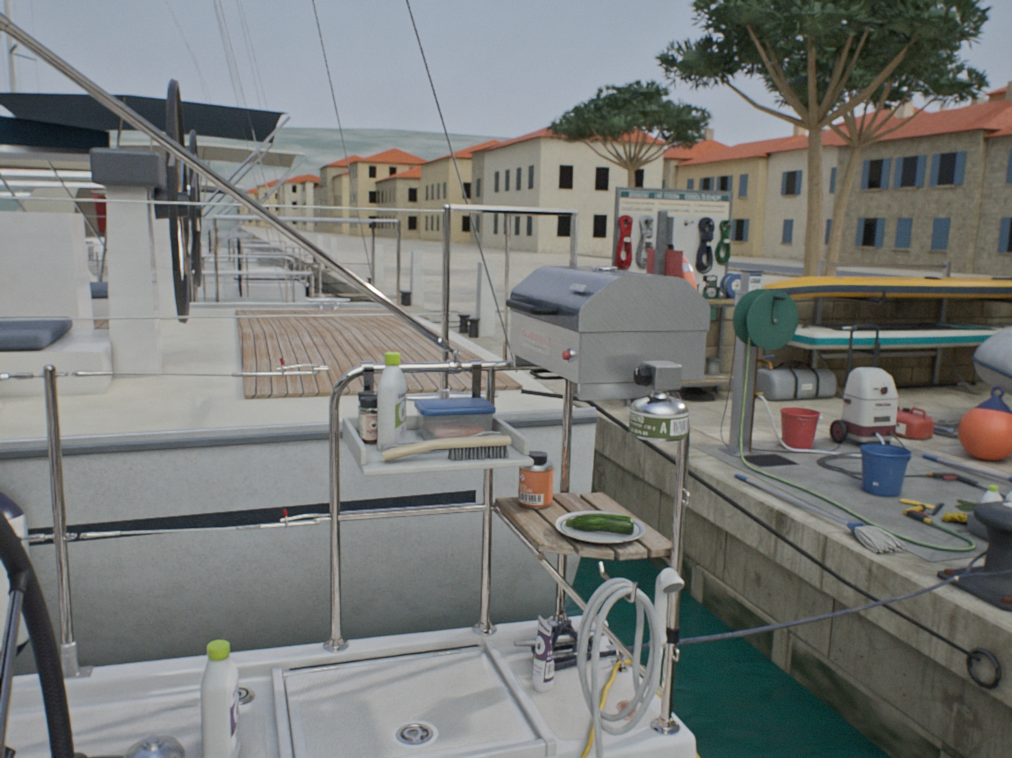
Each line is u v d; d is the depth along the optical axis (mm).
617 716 1714
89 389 2837
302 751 1688
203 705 1614
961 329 7925
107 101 1461
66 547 1842
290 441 2447
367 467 1669
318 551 2564
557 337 1737
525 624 2198
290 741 1735
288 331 4265
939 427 6516
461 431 1893
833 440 6184
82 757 1650
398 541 2646
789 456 5755
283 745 1689
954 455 5926
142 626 2493
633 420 1605
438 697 1893
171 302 4838
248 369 3250
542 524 1906
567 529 1853
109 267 3032
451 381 3175
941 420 6854
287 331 4264
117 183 2953
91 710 1843
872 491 4945
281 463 2451
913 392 8300
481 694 1910
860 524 4249
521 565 2863
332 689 1914
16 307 3721
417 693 1907
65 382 2811
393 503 2600
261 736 1767
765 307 5383
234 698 1645
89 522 2305
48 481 2245
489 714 1833
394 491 2591
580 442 2776
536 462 2002
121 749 1711
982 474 5439
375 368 1960
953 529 4392
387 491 2583
